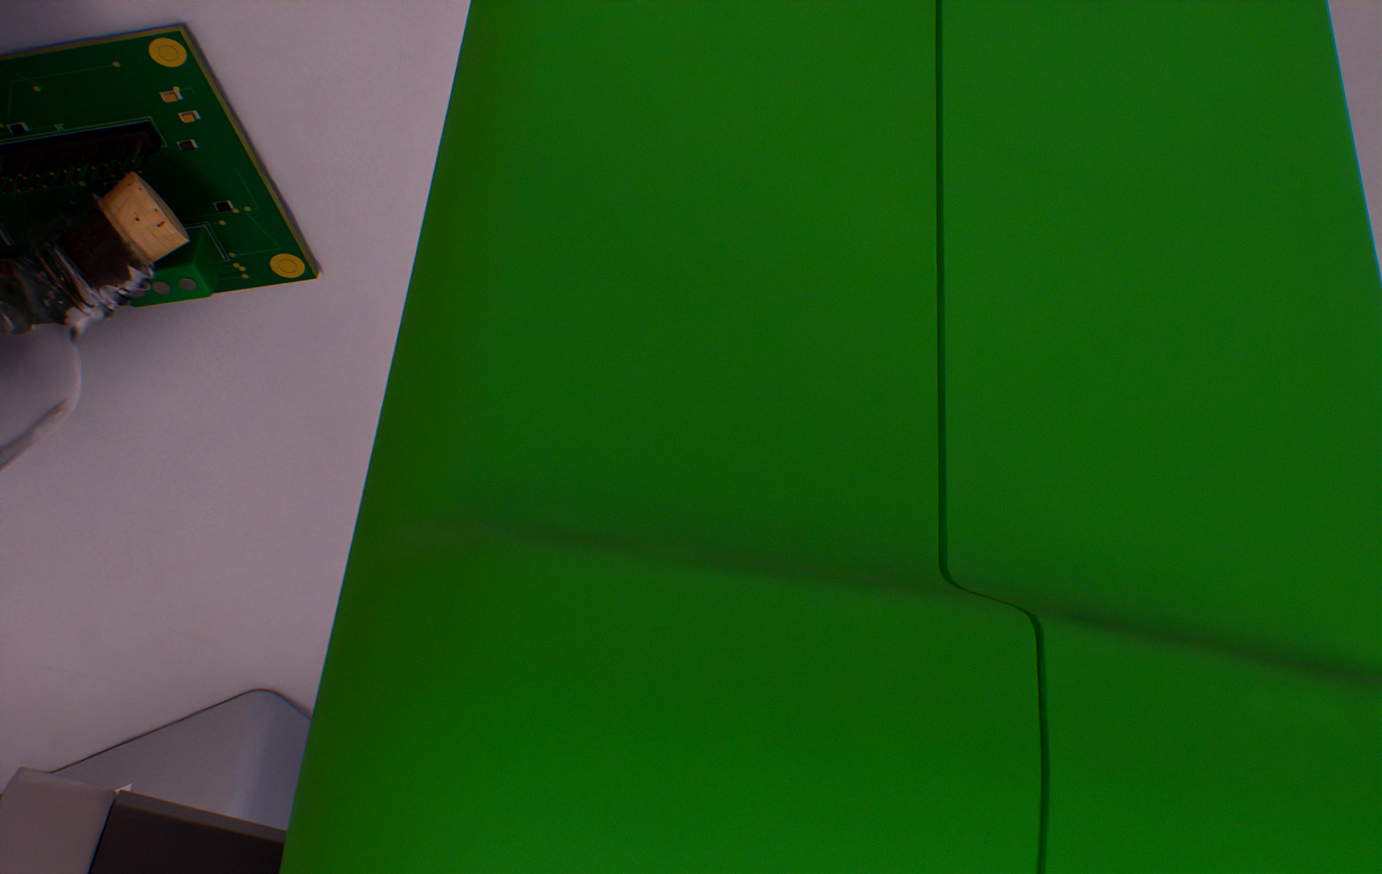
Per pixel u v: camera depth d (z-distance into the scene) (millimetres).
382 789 102
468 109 137
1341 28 446
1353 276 138
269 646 595
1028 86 144
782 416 121
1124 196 138
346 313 517
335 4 463
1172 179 140
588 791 101
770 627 107
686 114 137
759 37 143
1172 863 103
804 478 118
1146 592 117
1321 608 119
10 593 590
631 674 104
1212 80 148
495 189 131
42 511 569
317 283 512
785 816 101
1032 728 105
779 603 108
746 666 105
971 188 136
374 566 112
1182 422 126
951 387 124
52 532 574
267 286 514
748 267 129
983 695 106
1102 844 102
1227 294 134
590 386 121
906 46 144
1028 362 127
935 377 125
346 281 511
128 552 576
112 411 544
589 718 102
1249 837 104
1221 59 150
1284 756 107
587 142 134
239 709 603
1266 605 118
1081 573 117
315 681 603
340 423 540
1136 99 145
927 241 132
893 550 116
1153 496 122
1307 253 138
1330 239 140
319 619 586
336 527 563
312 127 484
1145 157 141
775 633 106
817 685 105
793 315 126
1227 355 131
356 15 464
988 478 120
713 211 131
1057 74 145
